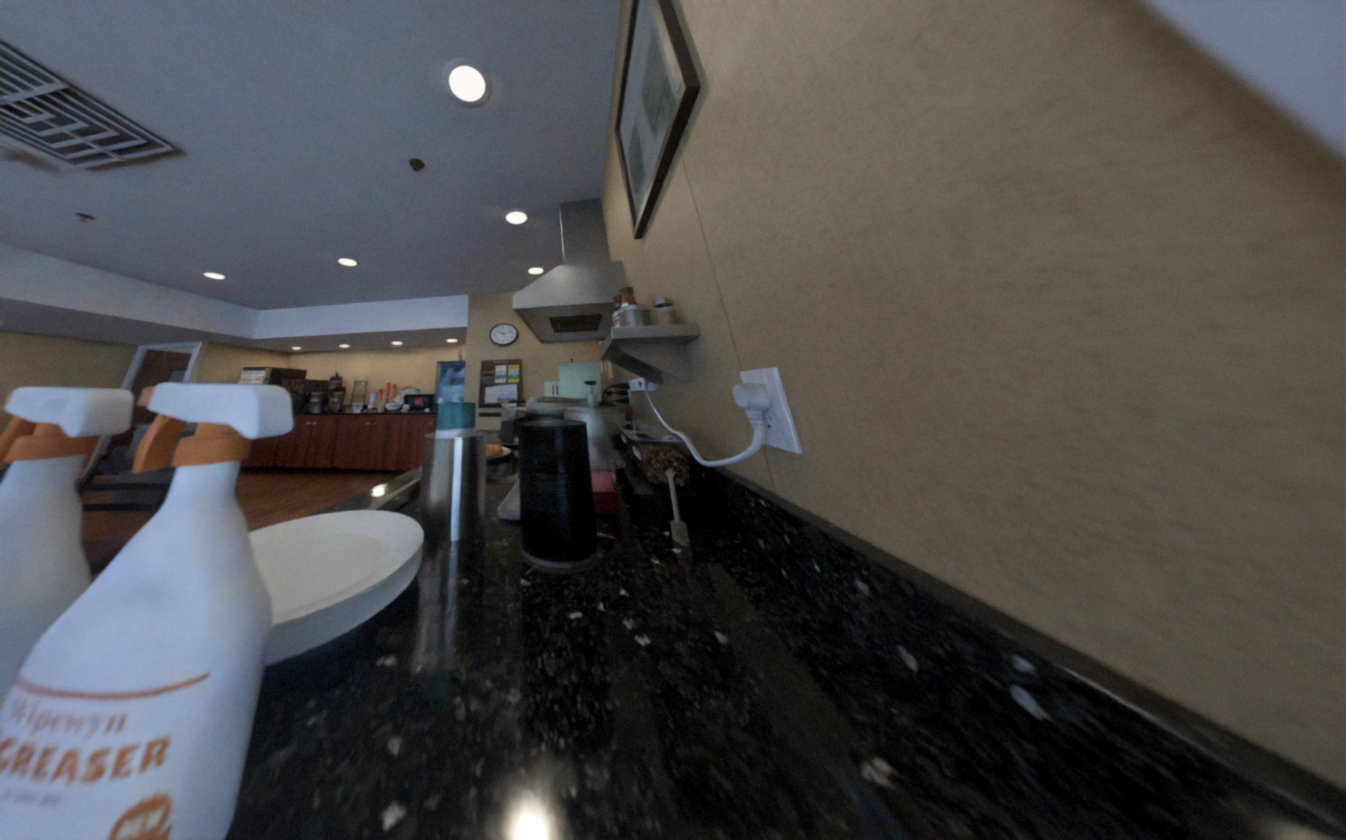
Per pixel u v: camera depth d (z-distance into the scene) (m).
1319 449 0.089
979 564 0.170
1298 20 0.081
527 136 1.309
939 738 0.168
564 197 1.721
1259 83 0.086
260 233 2.045
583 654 0.226
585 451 0.399
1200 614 0.108
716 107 0.402
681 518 0.437
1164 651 0.116
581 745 0.168
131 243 2.148
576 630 0.249
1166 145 0.107
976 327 0.162
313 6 0.862
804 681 0.203
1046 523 0.143
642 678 0.207
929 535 0.194
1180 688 0.113
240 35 0.928
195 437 0.174
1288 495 0.093
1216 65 0.098
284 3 0.854
